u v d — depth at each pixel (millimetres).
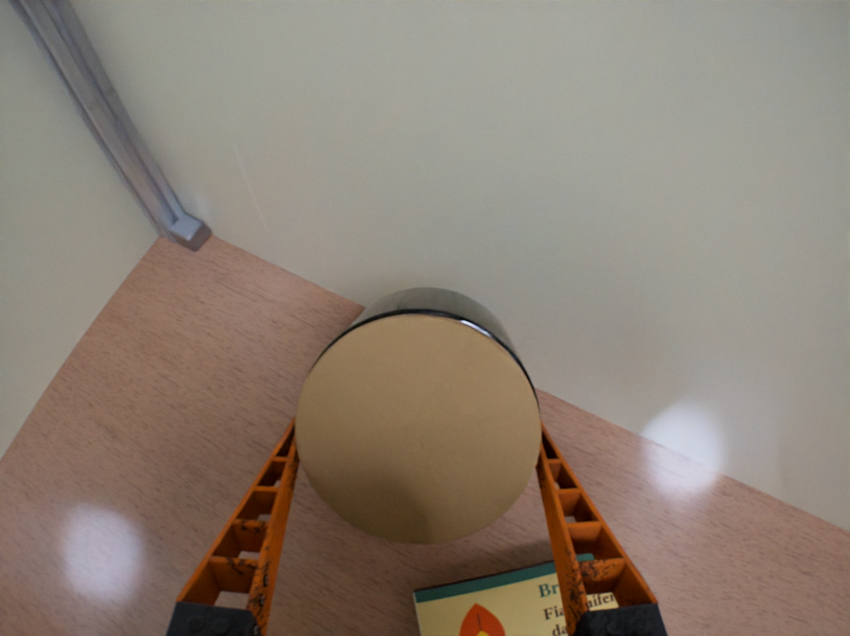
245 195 297
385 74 169
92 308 343
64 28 217
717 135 127
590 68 131
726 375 213
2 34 200
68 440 309
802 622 248
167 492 295
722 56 108
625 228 175
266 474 165
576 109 145
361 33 158
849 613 248
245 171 273
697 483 292
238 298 354
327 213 269
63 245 297
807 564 264
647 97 129
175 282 361
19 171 245
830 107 101
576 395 304
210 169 291
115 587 268
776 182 127
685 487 292
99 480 297
